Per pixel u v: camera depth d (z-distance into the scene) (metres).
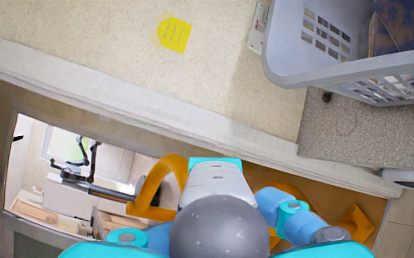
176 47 0.623
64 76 0.501
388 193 1.079
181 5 0.629
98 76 0.534
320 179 0.911
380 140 0.538
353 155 0.597
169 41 0.616
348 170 0.890
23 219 1.780
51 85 0.495
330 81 0.394
